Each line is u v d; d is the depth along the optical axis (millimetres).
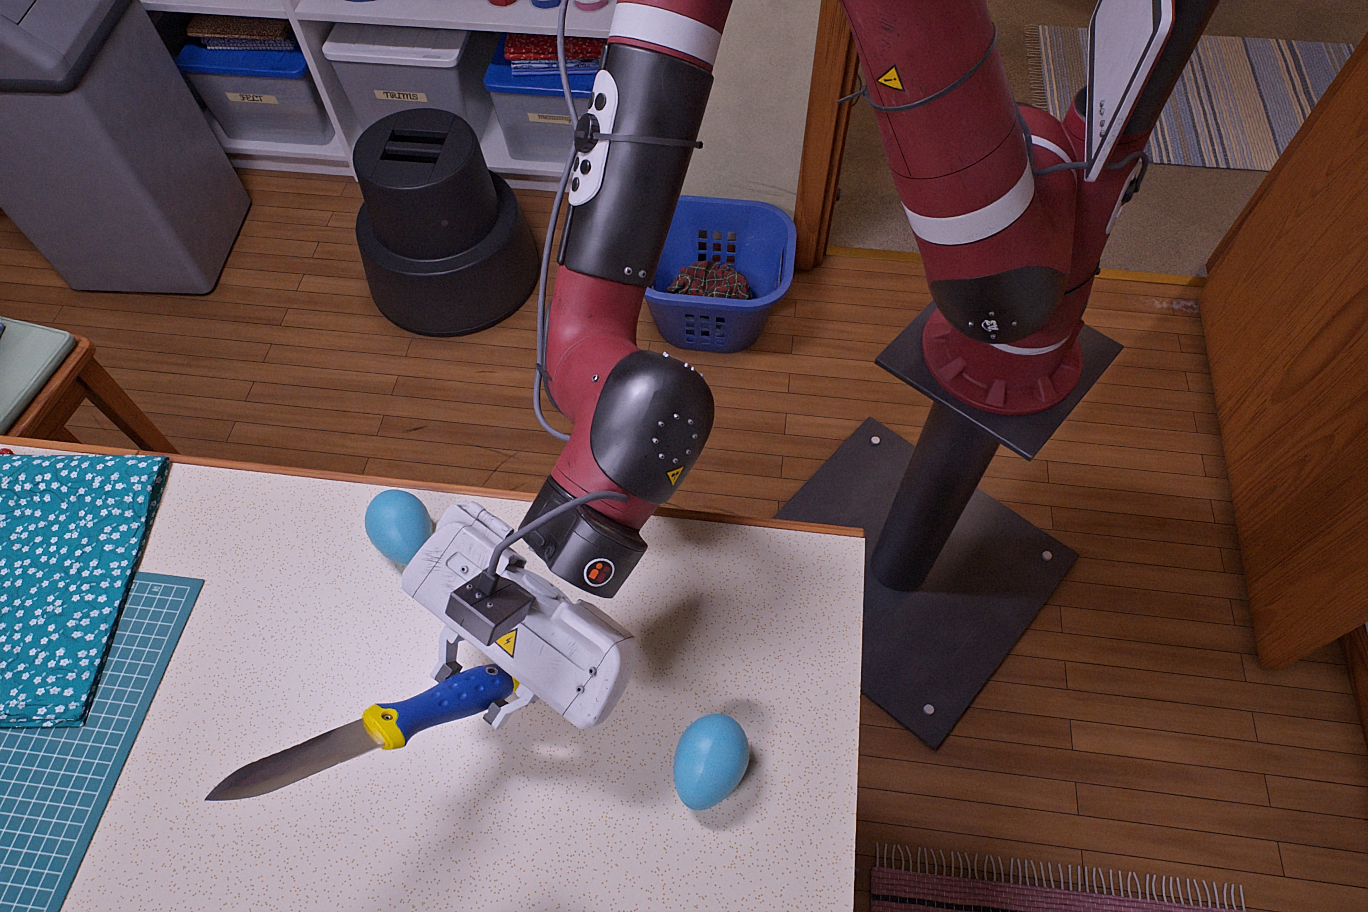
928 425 1370
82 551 869
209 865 731
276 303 2234
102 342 2181
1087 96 880
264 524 894
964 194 717
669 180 736
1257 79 2599
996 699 1686
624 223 735
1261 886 1512
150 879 727
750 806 747
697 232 2115
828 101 1828
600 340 746
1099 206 936
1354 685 1672
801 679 802
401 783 762
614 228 736
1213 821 1567
